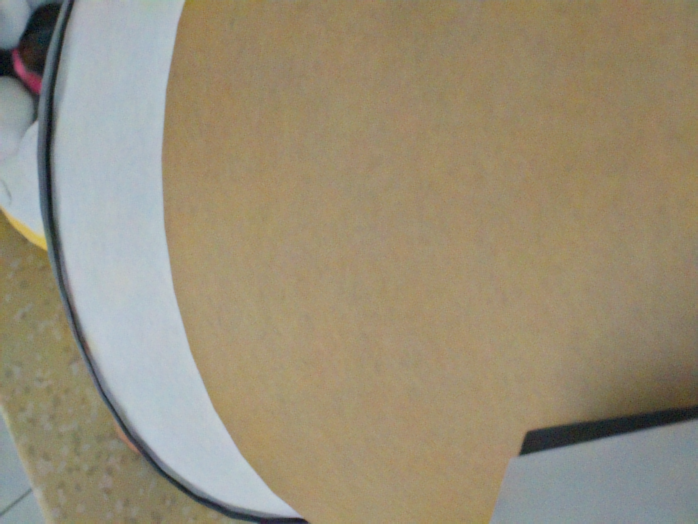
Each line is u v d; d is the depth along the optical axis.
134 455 0.386
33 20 0.379
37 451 0.391
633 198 0.078
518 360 0.087
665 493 0.065
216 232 0.109
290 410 0.110
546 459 0.078
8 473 1.208
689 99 0.075
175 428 0.131
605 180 0.079
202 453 0.131
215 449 0.128
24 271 0.414
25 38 0.377
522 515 0.078
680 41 0.076
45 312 0.407
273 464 0.118
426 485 0.103
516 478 0.081
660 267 0.077
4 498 1.200
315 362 0.104
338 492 0.114
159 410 0.130
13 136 0.373
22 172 0.379
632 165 0.078
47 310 0.407
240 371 0.113
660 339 0.078
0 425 1.226
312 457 0.112
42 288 0.410
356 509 0.115
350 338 0.100
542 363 0.086
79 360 0.400
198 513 0.376
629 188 0.078
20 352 0.404
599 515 0.070
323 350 0.103
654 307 0.078
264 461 0.119
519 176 0.084
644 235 0.077
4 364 0.403
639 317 0.079
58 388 0.397
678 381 0.078
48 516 0.384
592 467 0.072
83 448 0.389
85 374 0.398
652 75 0.077
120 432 0.375
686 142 0.075
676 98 0.076
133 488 0.382
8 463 1.212
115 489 0.383
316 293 0.101
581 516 0.071
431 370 0.094
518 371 0.088
